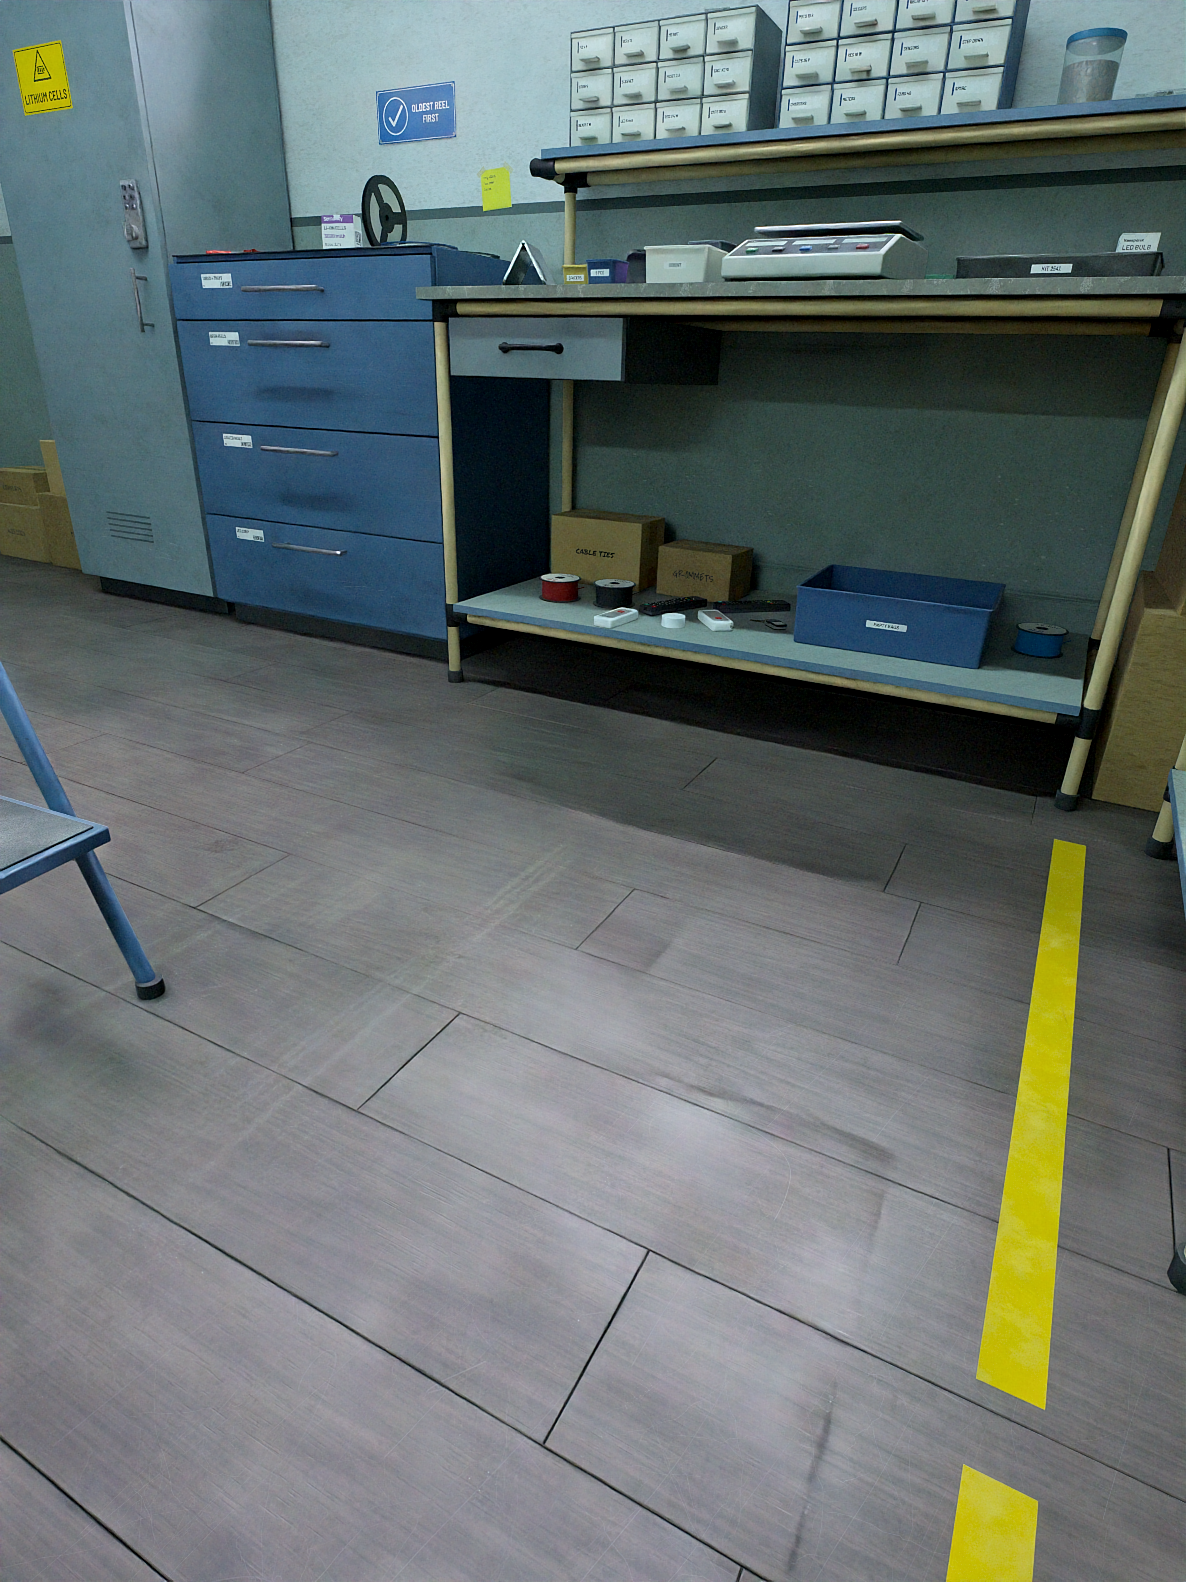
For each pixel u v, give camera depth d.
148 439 2.588
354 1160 0.877
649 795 1.661
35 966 1.141
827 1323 0.738
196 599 2.816
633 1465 0.637
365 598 2.385
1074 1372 0.707
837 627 1.851
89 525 2.850
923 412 2.068
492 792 1.653
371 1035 1.042
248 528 2.492
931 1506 0.619
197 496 2.579
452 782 1.688
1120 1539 0.604
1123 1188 0.872
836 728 2.012
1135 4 1.658
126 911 1.261
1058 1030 1.084
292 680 2.208
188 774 1.687
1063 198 1.810
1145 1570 0.588
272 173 2.556
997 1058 1.037
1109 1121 0.952
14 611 2.732
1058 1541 0.602
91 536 2.865
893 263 1.540
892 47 1.694
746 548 2.249
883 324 1.990
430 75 2.313
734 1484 0.628
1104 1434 0.665
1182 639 1.541
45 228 2.478
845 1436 0.659
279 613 2.625
